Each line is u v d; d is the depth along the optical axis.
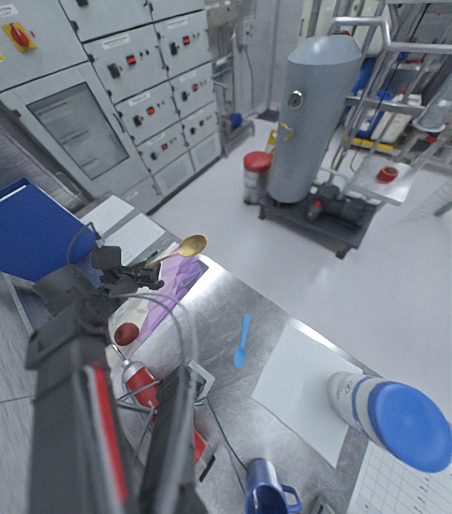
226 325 0.538
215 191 2.237
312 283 1.481
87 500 0.106
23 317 0.513
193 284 0.619
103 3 0.989
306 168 1.248
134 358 0.514
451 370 1.082
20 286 0.605
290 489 0.333
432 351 1.146
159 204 2.152
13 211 0.497
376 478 0.346
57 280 0.250
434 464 0.232
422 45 0.660
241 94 2.813
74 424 0.135
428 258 1.487
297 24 2.401
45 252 0.613
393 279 1.426
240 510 0.344
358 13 1.745
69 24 0.936
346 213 1.375
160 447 0.214
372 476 0.348
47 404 0.151
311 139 1.071
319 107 0.926
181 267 0.661
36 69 0.930
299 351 0.481
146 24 1.229
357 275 1.476
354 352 1.194
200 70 1.648
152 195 1.949
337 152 1.283
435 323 1.229
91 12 0.973
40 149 1.397
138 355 0.518
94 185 1.450
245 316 0.540
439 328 1.210
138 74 1.298
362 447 0.373
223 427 0.415
